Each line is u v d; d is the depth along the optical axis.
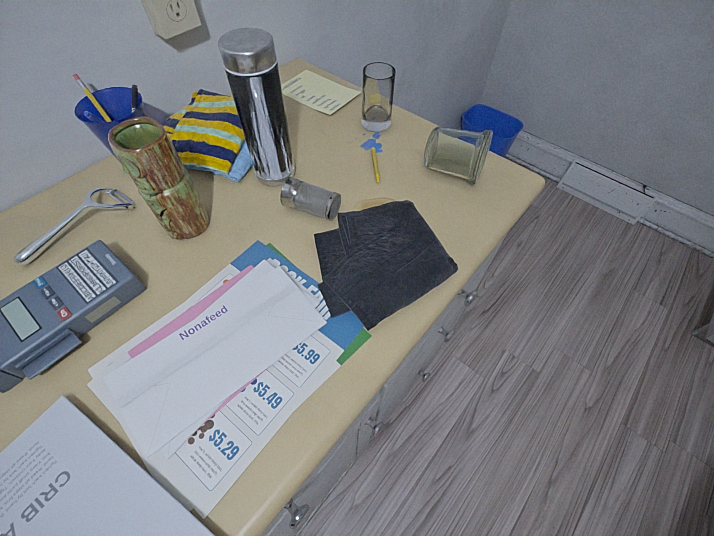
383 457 1.208
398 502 1.139
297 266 0.529
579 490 1.161
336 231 0.549
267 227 0.569
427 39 1.253
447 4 1.228
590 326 1.481
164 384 0.413
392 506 1.133
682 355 1.416
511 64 1.755
